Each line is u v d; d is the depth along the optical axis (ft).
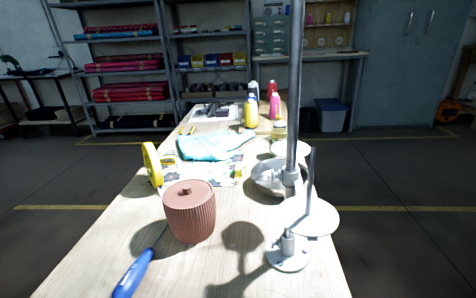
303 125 9.647
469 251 4.442
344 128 9.964
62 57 10.680
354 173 6.931
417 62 8.546
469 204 5.541
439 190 6.040
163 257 1.496
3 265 4.725
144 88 9.597
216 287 1.302
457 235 4.775
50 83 11.442
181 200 1.491
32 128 12.177
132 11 9.833
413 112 9.328
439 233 4.837
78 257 1.533
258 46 9.271
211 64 9.228
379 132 9.409
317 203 1.006
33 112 10.669
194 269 1.409
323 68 10.286
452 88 10.289
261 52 9.359
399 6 7.857
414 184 6.312
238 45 10.120
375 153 7.919
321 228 0.881
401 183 6.381
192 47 10.282
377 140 8.782
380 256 4.428
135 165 8.082
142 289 1.314
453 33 8.094
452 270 4.125
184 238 1.542
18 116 11.611
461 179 6.403
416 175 6.672
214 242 1.583
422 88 8.918
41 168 8.253
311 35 9.721
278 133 2.357
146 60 9.391
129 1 8.178
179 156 2.714
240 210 1.853
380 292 3.843
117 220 1.823
